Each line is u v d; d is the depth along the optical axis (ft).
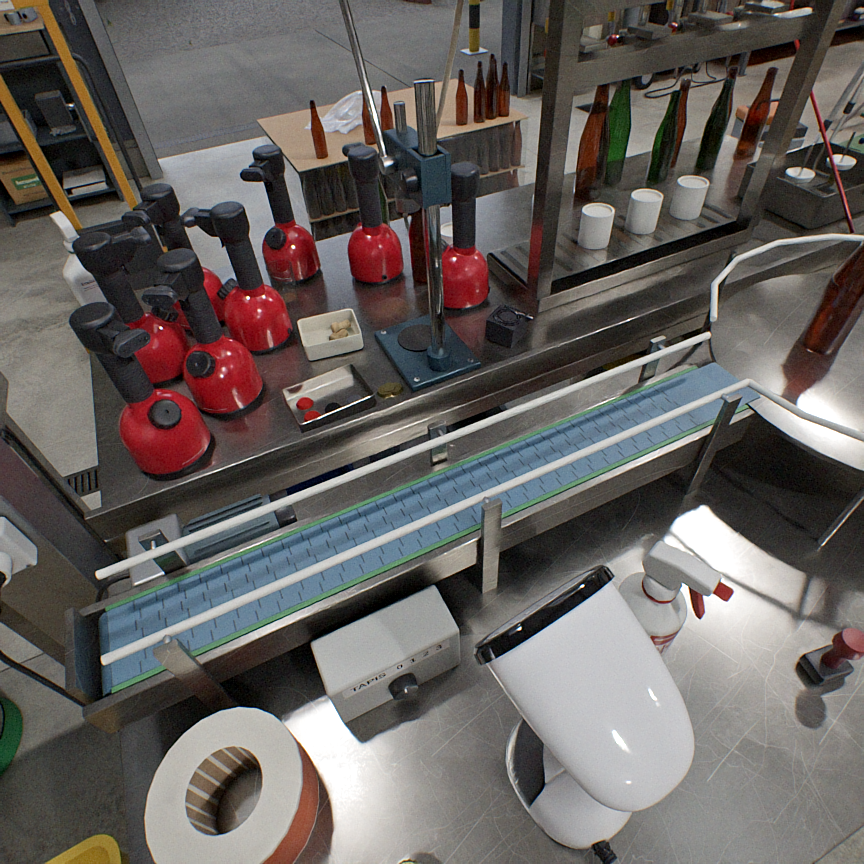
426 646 2.041
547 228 3.499
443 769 2.052
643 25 3.241
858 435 2.213
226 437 3.290
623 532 2.698
